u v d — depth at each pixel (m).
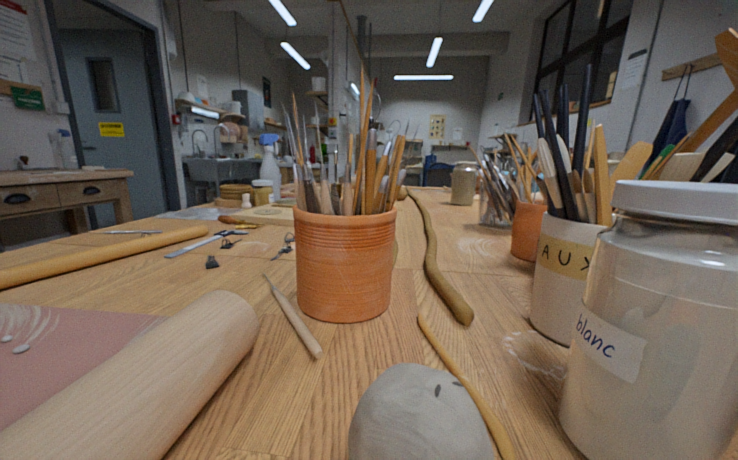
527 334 0.305
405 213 0.955
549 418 0.206
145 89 2.718
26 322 0.269
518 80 4.981
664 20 2.243
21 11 1.712
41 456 0.114
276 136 1.094
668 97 2.173
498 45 5.579
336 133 2.761
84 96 2.748
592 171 0.446
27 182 1.394
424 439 0.118
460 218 0.897
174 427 0.160
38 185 1.462
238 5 4.174
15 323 0.267
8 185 1.356
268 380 0.234
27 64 1.754
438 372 0.149
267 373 0.242
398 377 0.150
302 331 0.280
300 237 0.312
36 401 0.185
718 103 1.829
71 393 0.140
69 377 0.206
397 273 0.458
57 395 0.141
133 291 0.377
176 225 0.721
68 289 0.377
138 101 2.746
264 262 0.490
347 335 0.296
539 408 0.214
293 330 0.302
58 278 0.409
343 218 0.282
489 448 0.127
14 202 1.373
